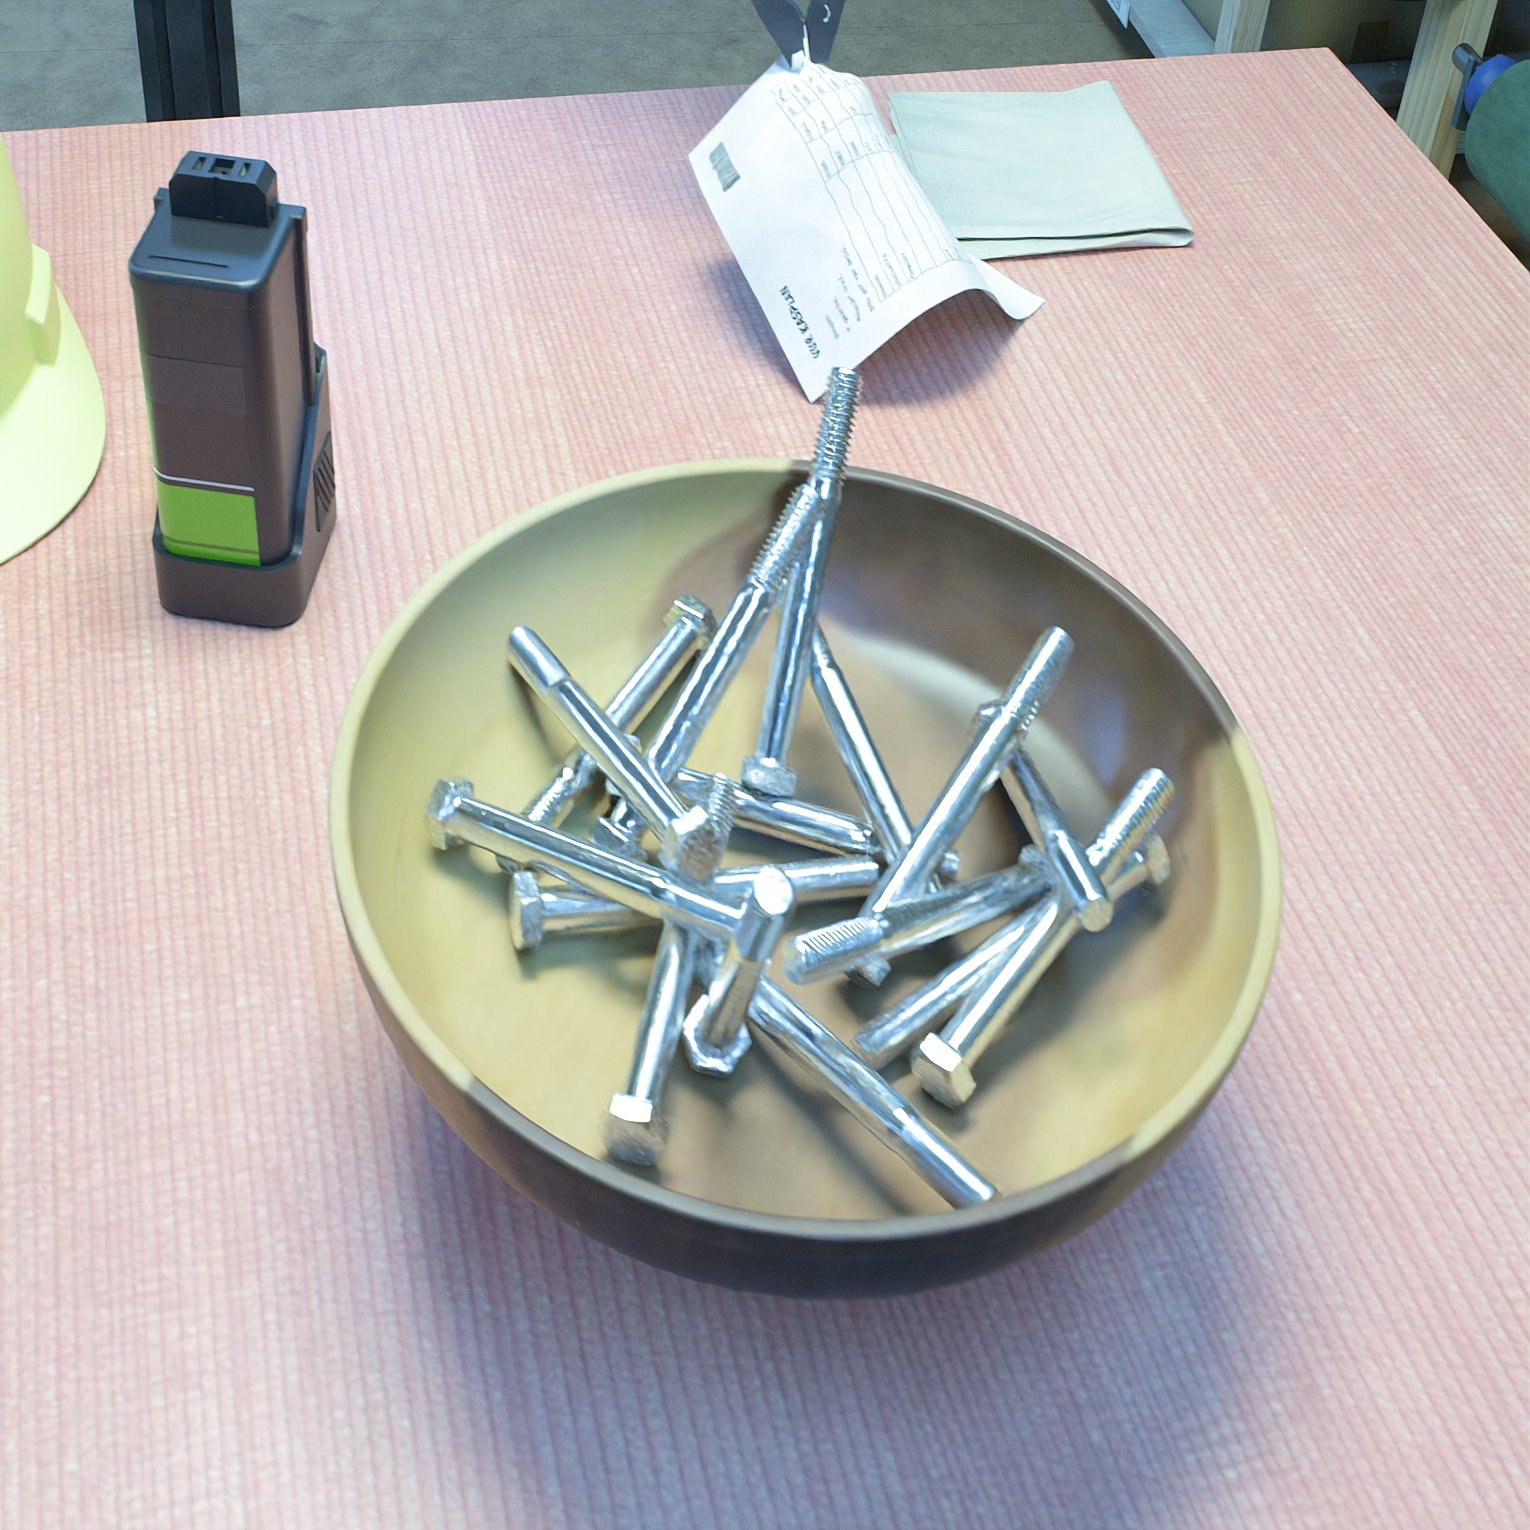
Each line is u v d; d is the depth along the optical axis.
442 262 1.040
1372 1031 0.741
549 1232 0.655
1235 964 0.619
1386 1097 0.720
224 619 0.838
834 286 0.966
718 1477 0.603
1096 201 1.128
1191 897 0.660
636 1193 0.523
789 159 0.965
